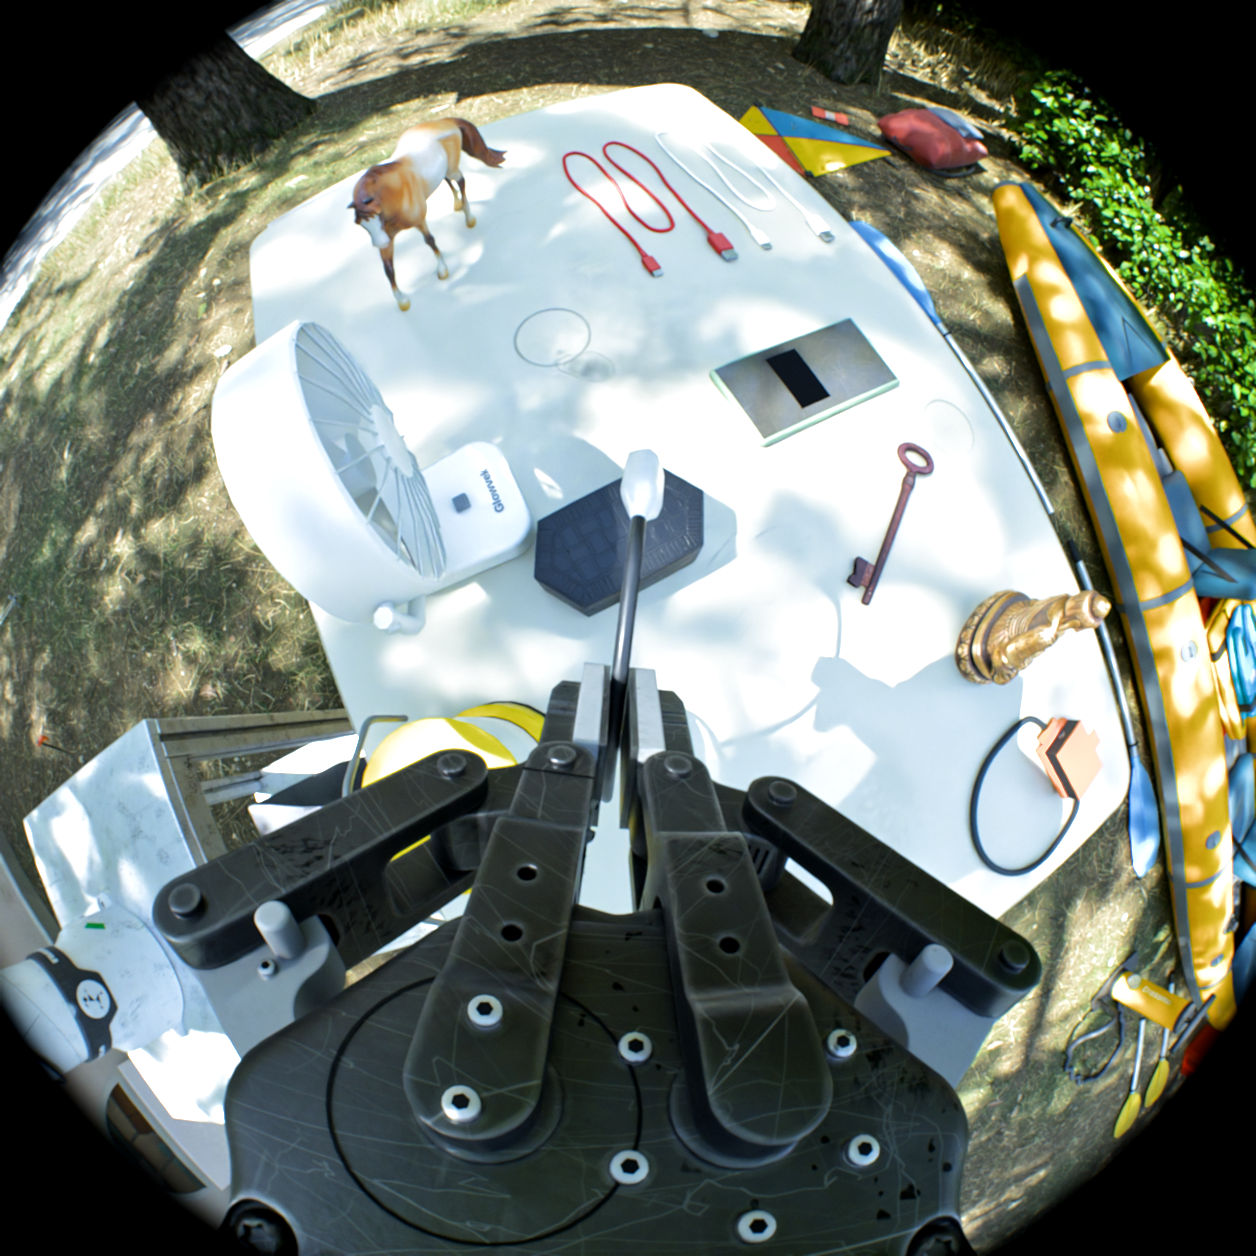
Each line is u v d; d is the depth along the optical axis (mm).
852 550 345
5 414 1199
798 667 337
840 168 1201
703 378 360
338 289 377
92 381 1172
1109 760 324
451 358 364
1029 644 262
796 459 352
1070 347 876
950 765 328
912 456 353
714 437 354
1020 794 324
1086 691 331
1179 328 1175
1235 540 851
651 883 69
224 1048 308
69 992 189
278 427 148
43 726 1032
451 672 339
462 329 367
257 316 377
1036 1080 882
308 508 160
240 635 1055
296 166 1259
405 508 295
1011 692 333
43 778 1013
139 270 1236
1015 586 341
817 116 1236
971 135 1052
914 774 328
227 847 1001
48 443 1152
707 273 371
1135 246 913
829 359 350
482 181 390
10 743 1023
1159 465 1011
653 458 139
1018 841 320
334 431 225
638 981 51
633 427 355
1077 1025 901
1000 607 313
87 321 1223
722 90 1265
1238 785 826
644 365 361
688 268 372
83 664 1053
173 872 330
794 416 345
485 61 1325
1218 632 825
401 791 74
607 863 325
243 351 1146
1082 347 851
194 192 1244
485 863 58
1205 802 751
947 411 357
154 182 1347
